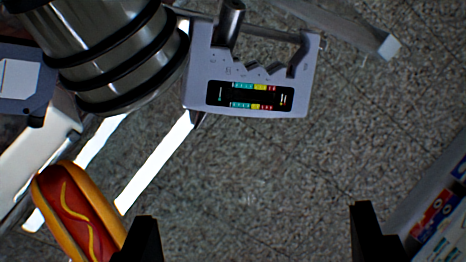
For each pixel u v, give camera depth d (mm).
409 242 2016
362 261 165
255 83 391
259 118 1666
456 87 1949
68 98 648
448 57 1878
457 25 1839
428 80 1882
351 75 1742
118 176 1551
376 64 1765
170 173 1615
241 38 1538
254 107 396
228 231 1787
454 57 1889
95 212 430
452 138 2043
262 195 1786
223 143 1649
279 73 392
